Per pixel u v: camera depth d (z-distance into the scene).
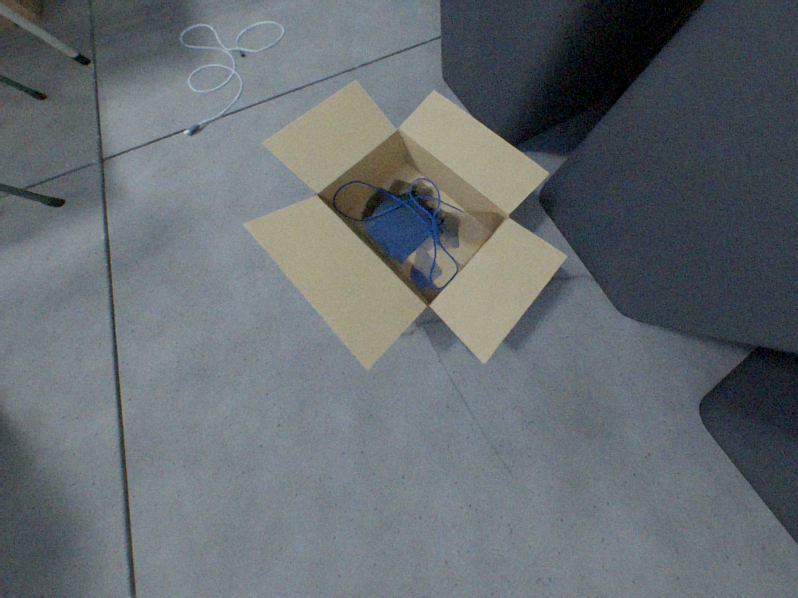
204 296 0.385
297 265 0.259
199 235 0.420
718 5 0.150
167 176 0.461
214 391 0.340
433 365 0.352
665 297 0.283
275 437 0.322
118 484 0.305
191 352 0.357
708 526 0.293
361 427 0.326
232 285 0.391
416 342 0.362
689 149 0.195
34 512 0.296
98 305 0.379
